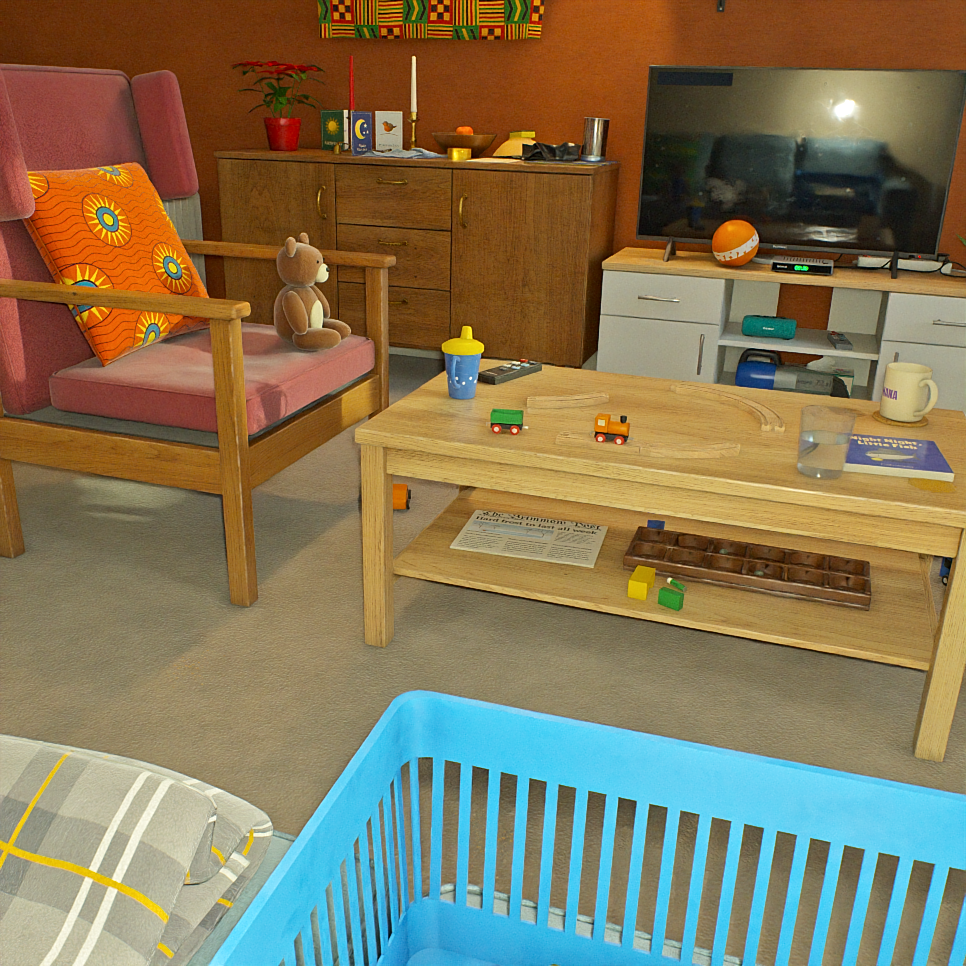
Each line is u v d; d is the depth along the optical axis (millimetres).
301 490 2642
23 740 736
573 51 3473
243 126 3986
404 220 3420
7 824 680
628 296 3280
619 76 3450
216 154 3570
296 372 2125
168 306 1832
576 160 3436
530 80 3555
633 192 3566
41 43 4165
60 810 679
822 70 3034
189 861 638
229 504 1954
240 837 701
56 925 621
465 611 2035
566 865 1360
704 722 1686
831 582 1825
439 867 657
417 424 1771
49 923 623
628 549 1909
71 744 1587
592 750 595
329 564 2226
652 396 1978
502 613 2031
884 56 3164
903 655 1619
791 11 3209
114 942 608
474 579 1843
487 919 658
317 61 3793
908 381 1803
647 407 1905
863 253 3170
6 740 734
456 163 3288
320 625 1967
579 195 3193
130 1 3967
